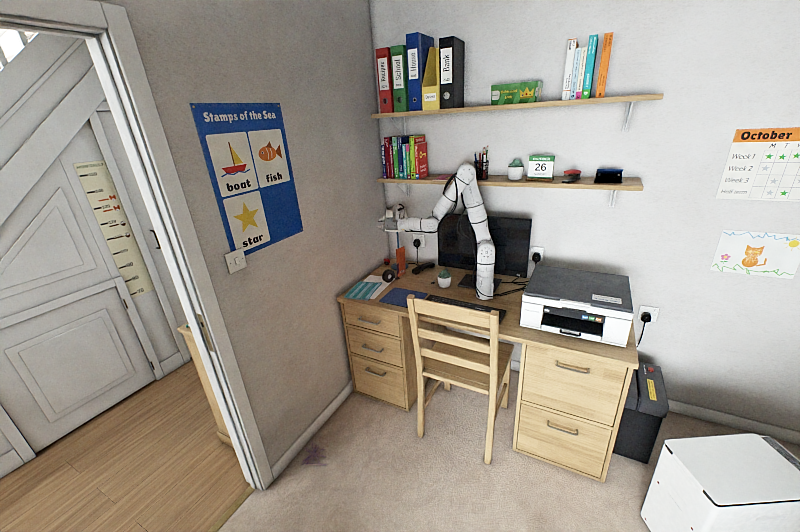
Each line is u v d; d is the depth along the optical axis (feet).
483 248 5.995
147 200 4.003
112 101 3.583
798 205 4.906
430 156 7.151
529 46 5.654
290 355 5.988
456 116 6.607
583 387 5.130
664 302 6.171
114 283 7.494
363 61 6.640
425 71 6.048
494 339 4.966
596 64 5.346
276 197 5.244
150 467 6.378
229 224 4.615
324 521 5.334
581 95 5.058
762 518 3.935
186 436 6.972
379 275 7.656
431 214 6.130
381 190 7.846
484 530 5.084
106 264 7.364
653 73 5.083
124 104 3.508
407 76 6.189
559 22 5.360
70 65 6.440
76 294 6.949
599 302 4.880
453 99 5.861
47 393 6.778
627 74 5.222
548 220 6.553
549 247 6.736
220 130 4.328
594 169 5.890
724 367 6.123
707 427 6.429
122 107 3.521
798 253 5.096
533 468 5.909
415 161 6.644
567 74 5.030
